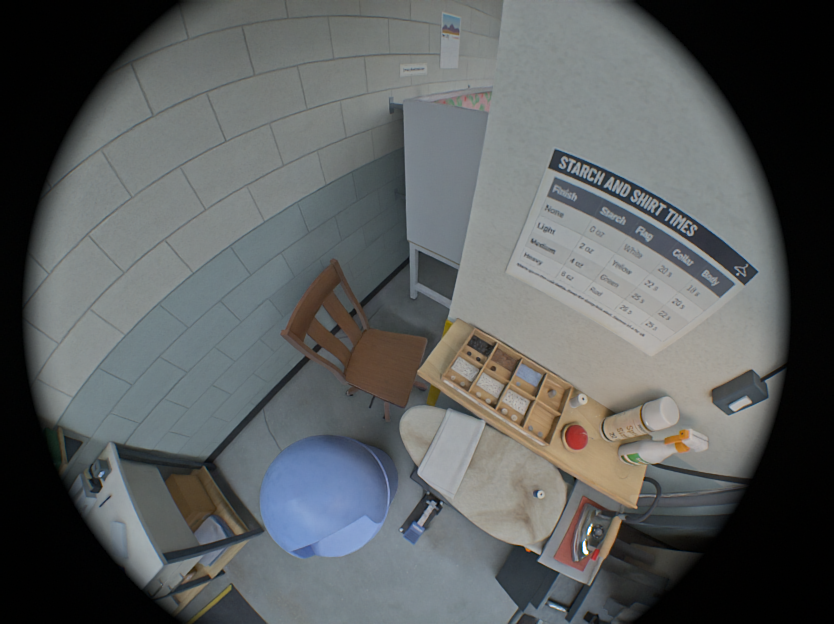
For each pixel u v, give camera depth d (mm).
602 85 169
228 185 807
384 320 2141
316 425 1625
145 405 841
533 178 305
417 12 894
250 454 1478
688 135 138
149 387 840
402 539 1206
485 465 737
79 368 512
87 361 542
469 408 544
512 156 301
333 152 1133
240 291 1107
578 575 489
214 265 926
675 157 164
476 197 388
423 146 1080
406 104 955
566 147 247
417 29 982
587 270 340
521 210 353
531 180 309
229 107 633
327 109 956
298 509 536
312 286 1065
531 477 702
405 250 2350
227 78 559
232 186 823
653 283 272
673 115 137
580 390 547
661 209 210
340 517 555
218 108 605
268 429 1592
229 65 532
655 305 288
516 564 953
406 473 1447
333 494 584
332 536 663
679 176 173
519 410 519
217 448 1409
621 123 184
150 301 732
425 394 1759
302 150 990
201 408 1175
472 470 730
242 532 1054
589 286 355
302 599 937
